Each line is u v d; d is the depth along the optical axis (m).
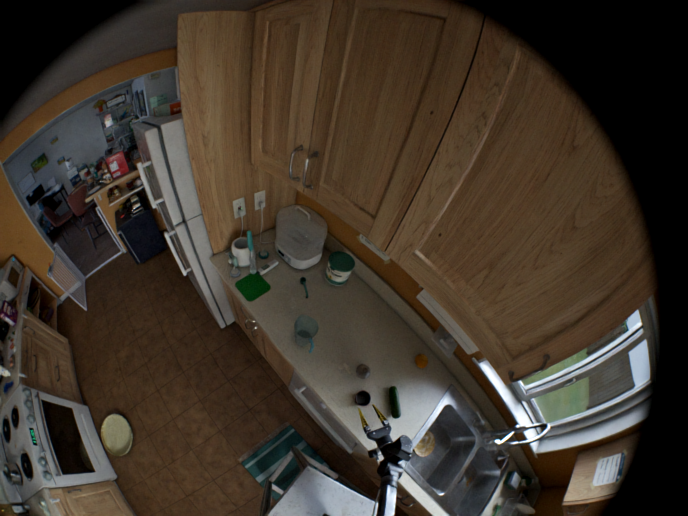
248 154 0.779
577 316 0.188
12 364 0.546
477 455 0.813
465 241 0.373
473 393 0.869
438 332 0.771
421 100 0.233
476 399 0.863
